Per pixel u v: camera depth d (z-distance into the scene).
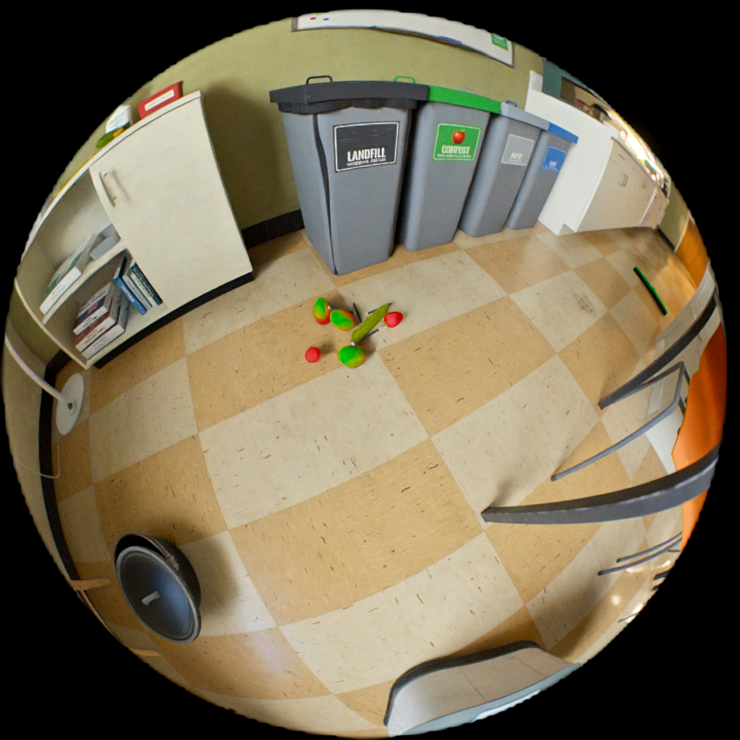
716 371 0.192
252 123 0.613
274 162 0.806
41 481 0.414
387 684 0.357
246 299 0.938
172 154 0.402
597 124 0.463
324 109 0.404
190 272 0.753
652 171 1.028
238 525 0.586
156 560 0.401
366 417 0.733
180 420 0.717
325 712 0.270
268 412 0.737
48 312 0.425
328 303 0.828
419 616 0.477
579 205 0.970
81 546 0.426
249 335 0.860
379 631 0.459
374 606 0.496
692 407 0.242
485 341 0.849
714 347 0.194
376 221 0.820
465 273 1.003
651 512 0.134
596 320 0.922
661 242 1.942
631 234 1.598
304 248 1.072
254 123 0.617
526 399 0.752
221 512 0.599
